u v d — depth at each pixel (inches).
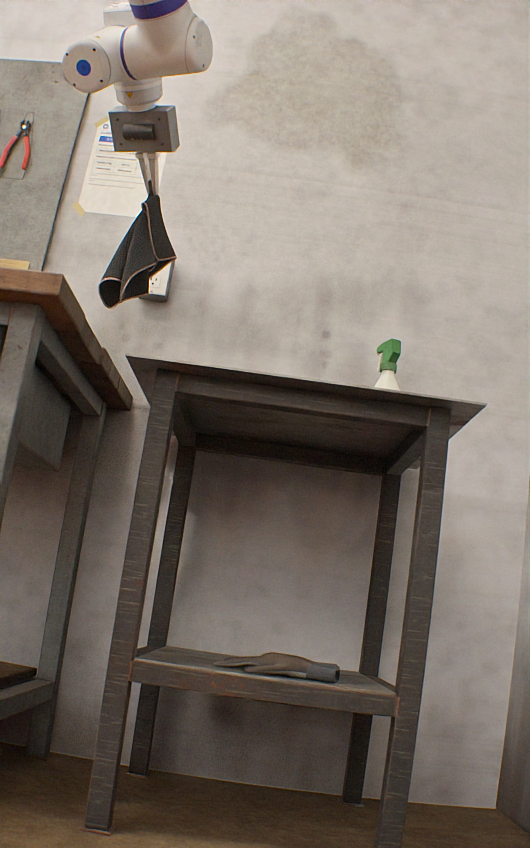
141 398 78.23
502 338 80.63
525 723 66.67
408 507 76.40
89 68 52.48
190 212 83.02
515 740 68.33
